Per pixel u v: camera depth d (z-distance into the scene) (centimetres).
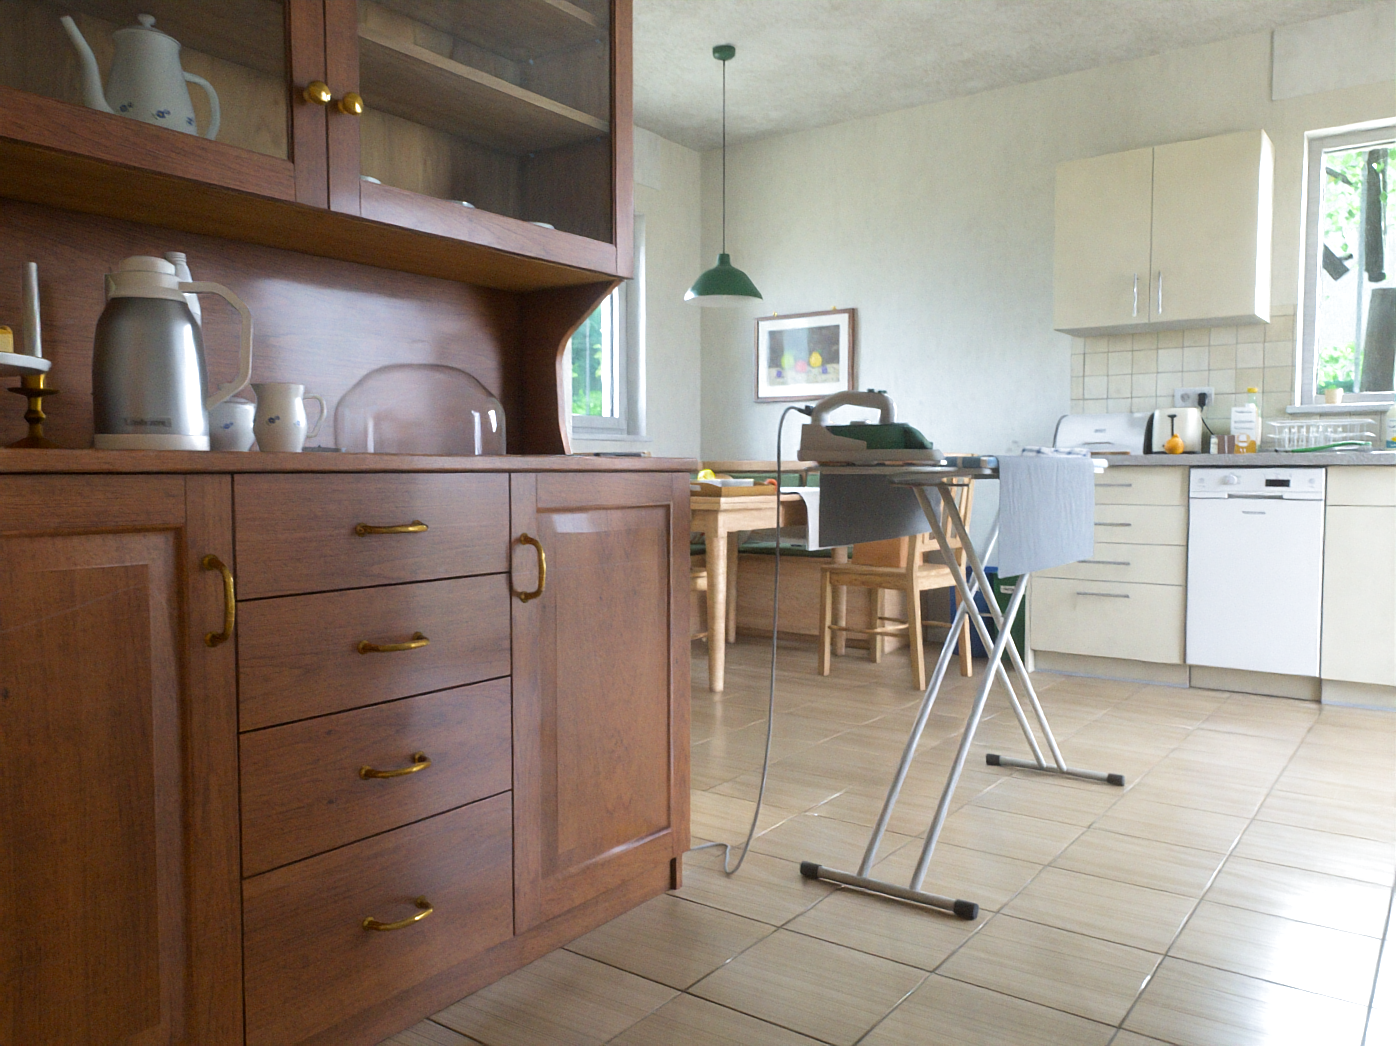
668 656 210.9
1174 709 382.4
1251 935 197.9
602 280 218.1
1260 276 417.7
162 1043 131.1
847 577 436.4
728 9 415.5
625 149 214.3
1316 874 227.6
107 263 163.8
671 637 210.8
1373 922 203.9
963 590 250.5
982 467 204.0
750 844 245.2
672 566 210.2
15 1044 117.2
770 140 576.4
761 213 581.8
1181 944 194.0
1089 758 317.9
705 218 603.6
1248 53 441.6
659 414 581.4
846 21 426.7
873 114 538.5
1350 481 379.3
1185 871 229.1
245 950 138.8
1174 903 212.3
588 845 193.0
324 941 148.4
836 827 256.7
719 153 596.1
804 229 566.7
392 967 158.0
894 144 534.6
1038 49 455.7
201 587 132.3
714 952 190.5
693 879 224.2
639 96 512.2
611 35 210.7
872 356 546.8
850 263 551.8
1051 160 489.9
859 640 510.4
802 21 426.7
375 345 203.8
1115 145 473.4
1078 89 481.6
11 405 153.8
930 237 525.7
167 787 130.2
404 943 159.6
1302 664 389.6
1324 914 207.4
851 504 240.7
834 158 554.5
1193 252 425.6
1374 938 196.9
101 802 123.6
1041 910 208.8
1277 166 437.2
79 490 120.4
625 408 573.7
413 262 199.2
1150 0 408.6
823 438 207.3
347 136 162.0
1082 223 450.0
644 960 187.5
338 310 197.0
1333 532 383.0
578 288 223.8
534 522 178.8
